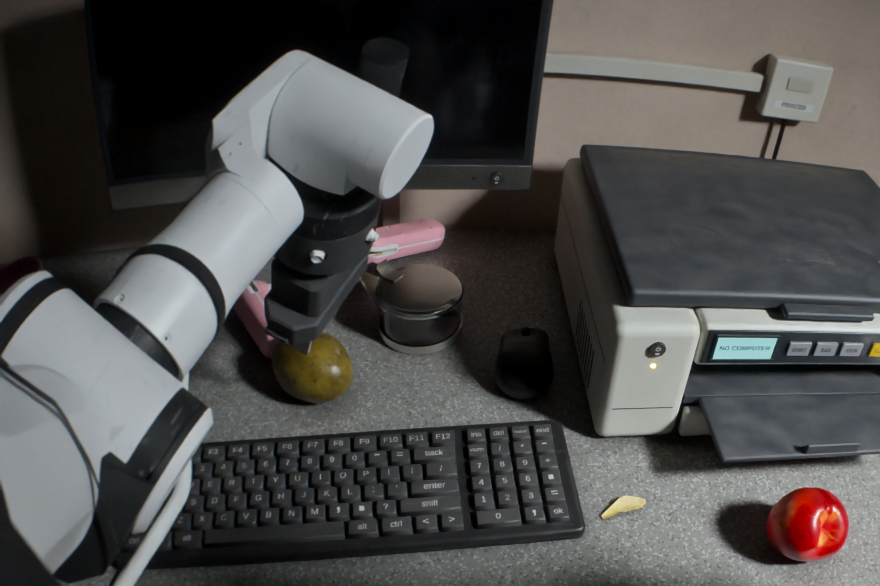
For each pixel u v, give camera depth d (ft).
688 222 2.533
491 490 2.216
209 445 2.093
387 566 2.027
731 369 2.604
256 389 2.377
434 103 2.317
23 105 2.110
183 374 1.175
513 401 2.576
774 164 3.042
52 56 2.030
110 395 0.920
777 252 2.506
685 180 2.763
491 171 2.566
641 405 2.423
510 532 2.145
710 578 2.221
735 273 2.357
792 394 2.578
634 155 2.843
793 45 2.961
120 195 2.157
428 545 2.064
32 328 0.840
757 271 2.392
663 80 2.917
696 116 3.138
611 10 2.689
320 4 1.941
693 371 2.557
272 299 1.842
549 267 3.175
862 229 2.774
